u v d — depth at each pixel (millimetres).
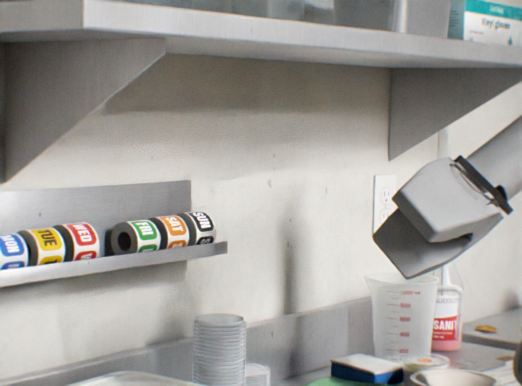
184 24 1120
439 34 1648
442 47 1521
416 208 1098
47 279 1291
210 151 1613
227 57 1628
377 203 1961
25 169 1352
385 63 1749
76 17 1020
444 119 1905
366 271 1958
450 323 1963
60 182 1397
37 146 1281
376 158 1957
